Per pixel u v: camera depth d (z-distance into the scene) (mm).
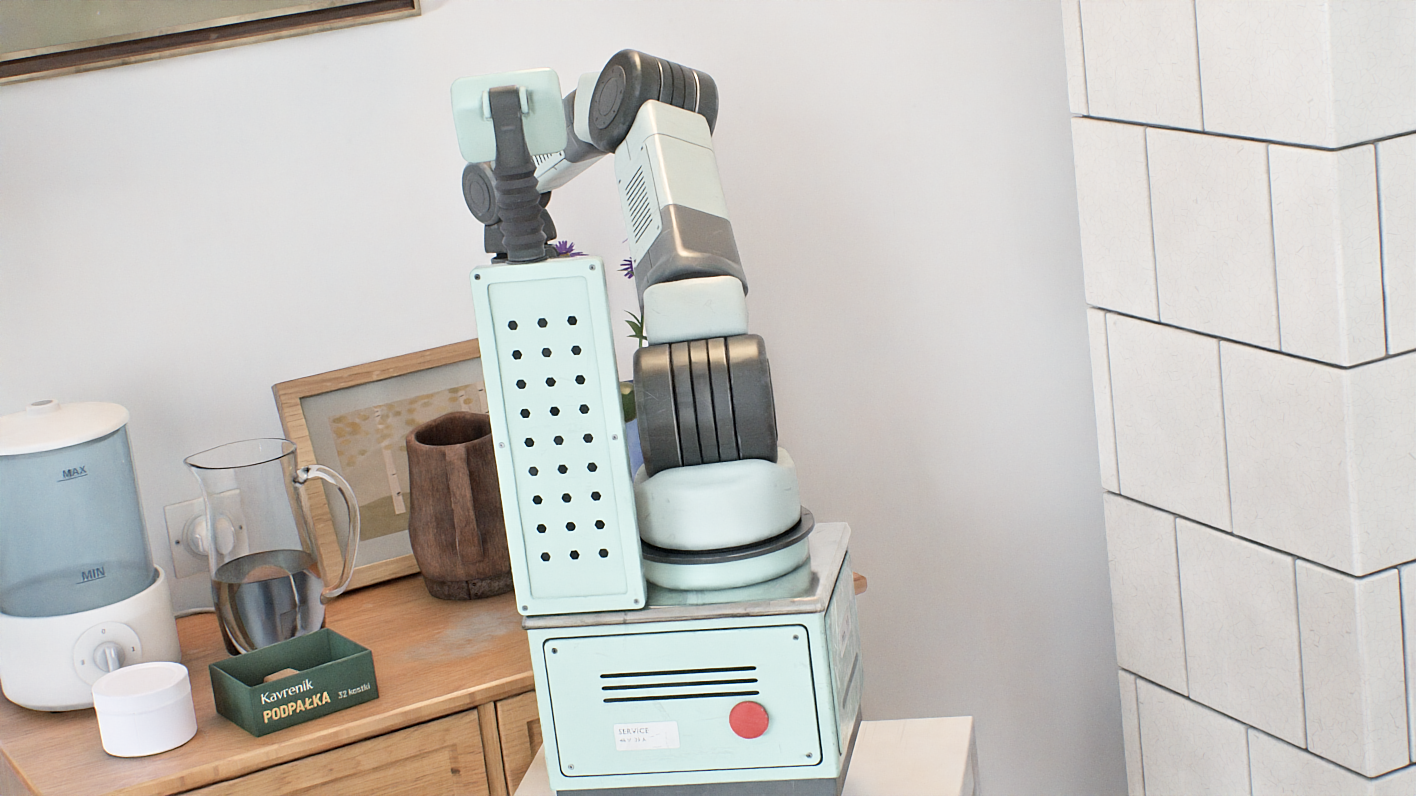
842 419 3250
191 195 2825
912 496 3317
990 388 3343
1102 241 3160
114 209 2789
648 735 2224
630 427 2949
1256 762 3114
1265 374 2933
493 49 2954
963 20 3230
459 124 2146
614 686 2217
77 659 2592
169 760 2465
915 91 3216
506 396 2165
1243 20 2832
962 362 3316
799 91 3142
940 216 3264
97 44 2729
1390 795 2945
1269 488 2973
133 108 2780
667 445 2203
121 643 2610
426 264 2962
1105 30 3061
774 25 3112
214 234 2844
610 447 2159
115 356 2817
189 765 2446
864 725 2522
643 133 2404
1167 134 2998
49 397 2792
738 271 2308
